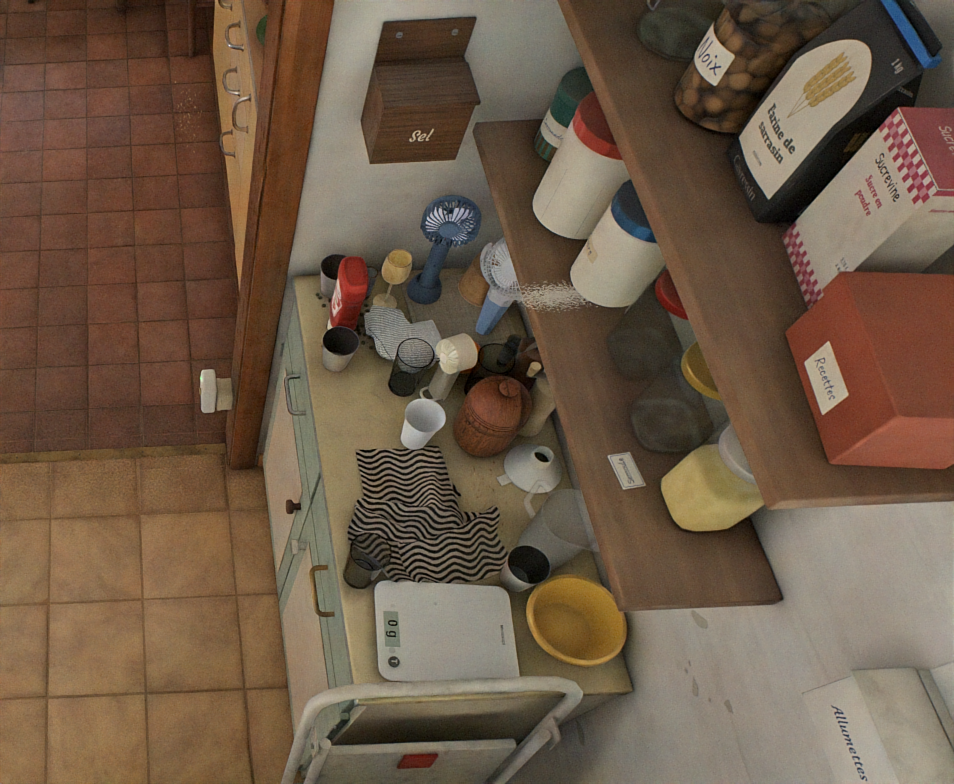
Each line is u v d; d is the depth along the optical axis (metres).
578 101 1.242
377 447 1.547
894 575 0.853
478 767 1.515
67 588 2.353
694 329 0.854
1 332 2.767
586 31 1.043
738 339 0.827
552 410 1.482
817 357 0.780
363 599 1.415
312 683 1.753
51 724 2.184
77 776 2.123
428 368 1.616
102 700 2.208
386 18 1.263
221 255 2.887
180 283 2.837
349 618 1.401
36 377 2.684
